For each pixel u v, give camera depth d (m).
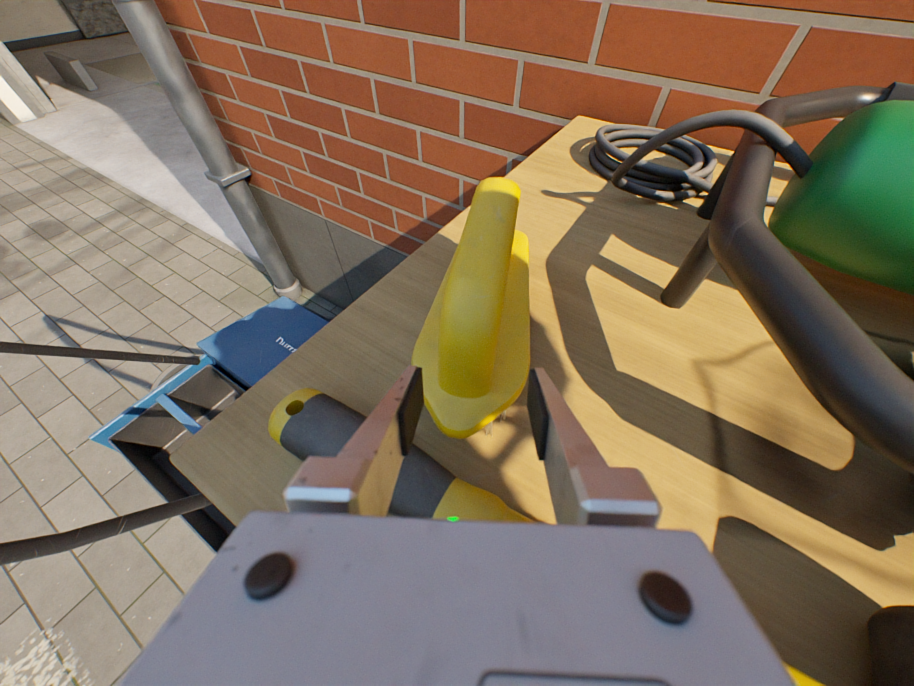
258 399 0.200
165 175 2.085
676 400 0.203
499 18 0.457
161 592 0.838
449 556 0.051
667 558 0.050
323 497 0.066
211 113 0.987
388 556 0.051
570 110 0.484
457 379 0.154
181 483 0.926
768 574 0.151
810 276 0.144
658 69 0.405
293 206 1.084
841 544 0.158
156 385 0.946
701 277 0.225
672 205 0.335
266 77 0.769
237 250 1.651
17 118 2.512
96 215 1.817
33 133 2.426
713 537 0.159
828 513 0.166
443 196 0.717
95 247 1.652
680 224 0.315
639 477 0.069
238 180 1.064
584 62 0.439
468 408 0.157
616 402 0.202
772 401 0.204
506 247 0.157
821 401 0.127
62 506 0.953
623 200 0.340
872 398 0.112
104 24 4.043
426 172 0.700
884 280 0.208
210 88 0.910
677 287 0.237
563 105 0.484
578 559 0.050
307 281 1.433
